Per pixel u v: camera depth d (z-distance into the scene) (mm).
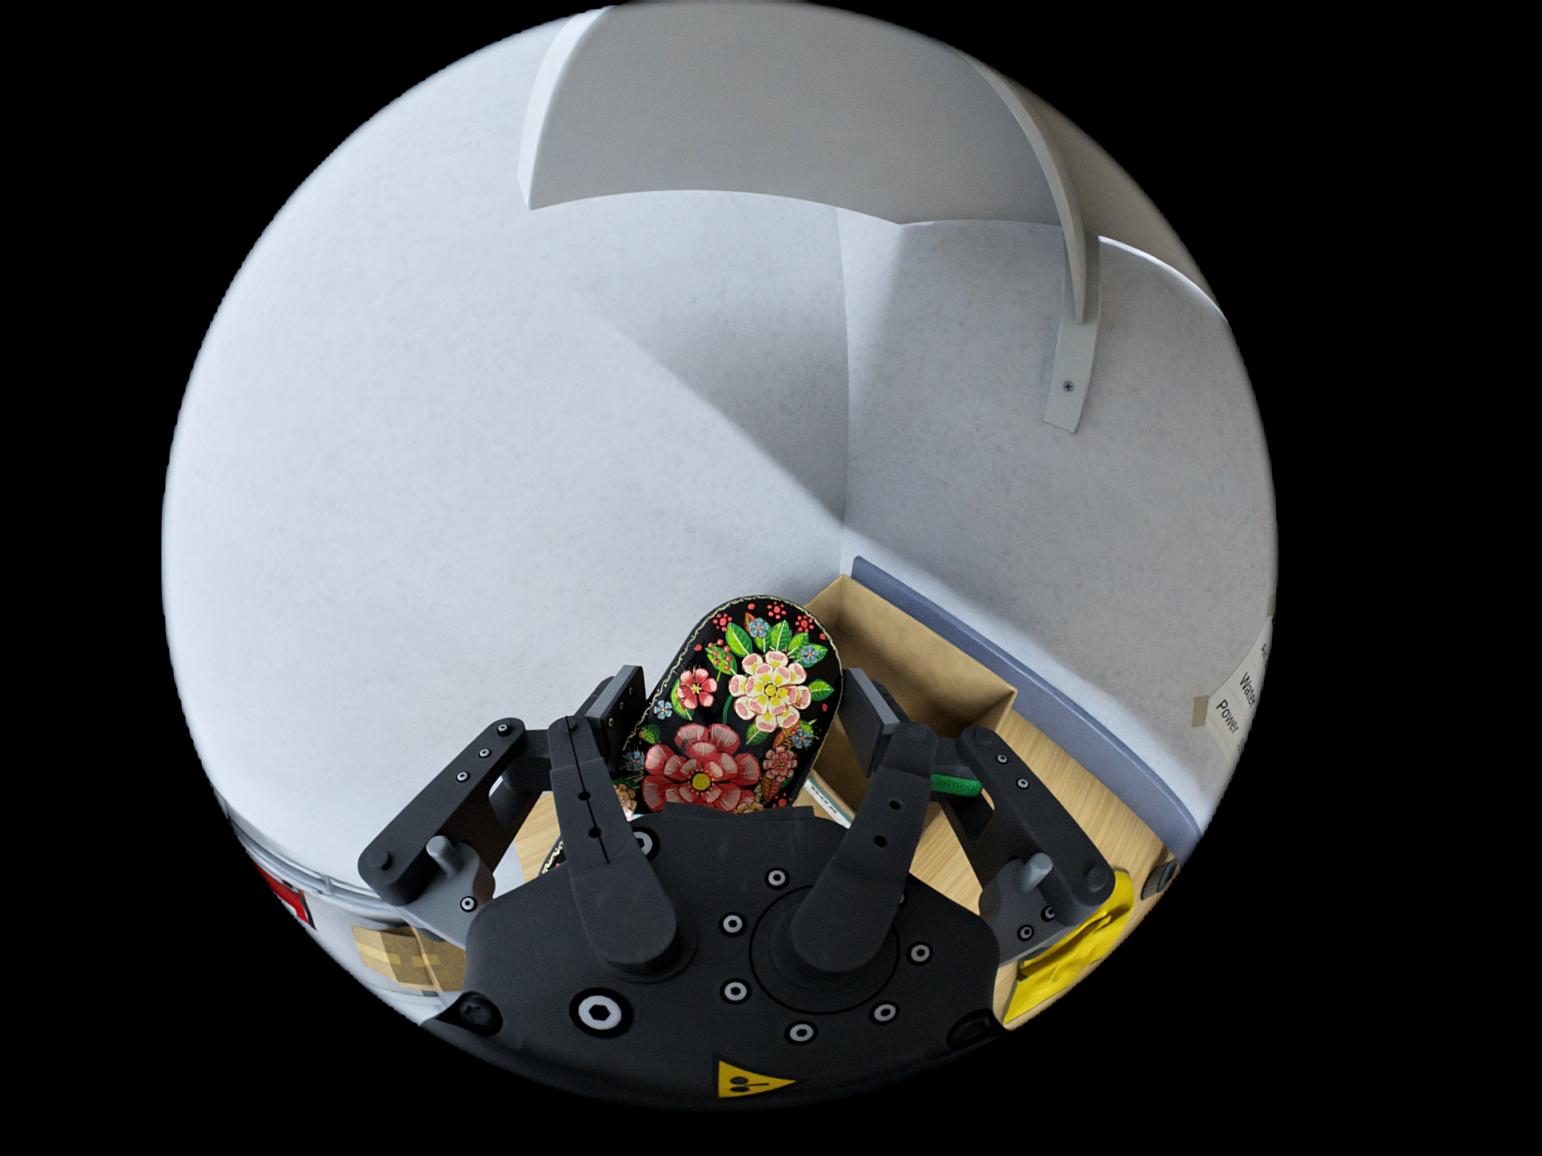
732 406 227
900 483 292
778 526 328
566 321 139
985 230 100
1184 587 73
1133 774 97
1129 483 103
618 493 212
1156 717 93
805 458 300
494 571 185
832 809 192
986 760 50
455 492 148
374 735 163
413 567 149
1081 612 165
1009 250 97
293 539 88
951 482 240
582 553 218
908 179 66
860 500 355
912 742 63
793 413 263
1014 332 131
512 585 197
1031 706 214
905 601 331
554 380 153
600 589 242
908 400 236
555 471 180
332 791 136
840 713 107
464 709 214
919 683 278
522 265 109
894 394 244
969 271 129
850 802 225
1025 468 173
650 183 69
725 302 180
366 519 119
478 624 193
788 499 316
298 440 74
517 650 222
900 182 71
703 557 289
